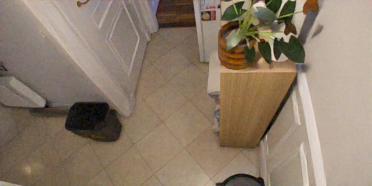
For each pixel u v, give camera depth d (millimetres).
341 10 521
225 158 1677
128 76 2006
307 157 755
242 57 741
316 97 697
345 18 504
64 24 1118
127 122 1994
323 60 644
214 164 1667
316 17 683
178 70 2216
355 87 471
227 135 1467
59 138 2026
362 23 432
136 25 2183
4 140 2126
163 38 2503
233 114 1149
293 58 676
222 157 1685
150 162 1760
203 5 1577
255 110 1078
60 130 2072
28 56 1430
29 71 1620
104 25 1570
